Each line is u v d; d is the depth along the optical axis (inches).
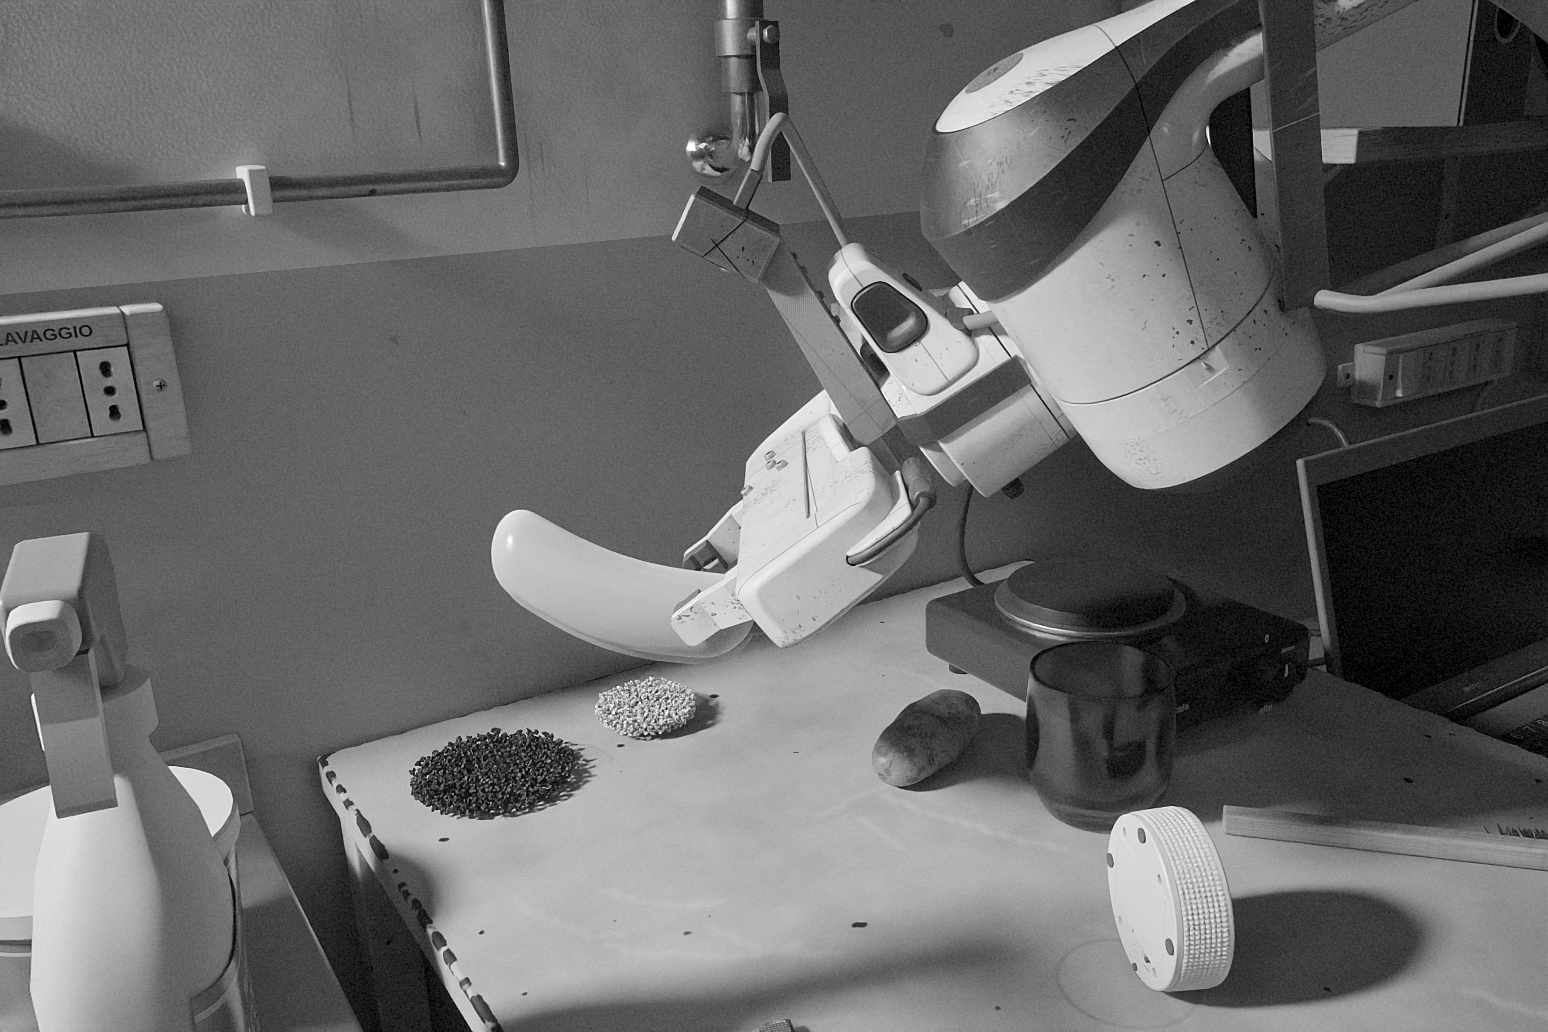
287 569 31.11
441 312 31.62
